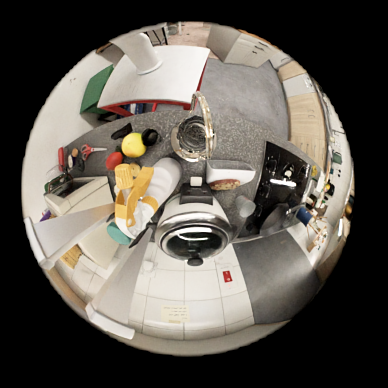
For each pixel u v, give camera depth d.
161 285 0.264
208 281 0.291
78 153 0.264
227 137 0.275
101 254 0.219
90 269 0.197
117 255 0.349
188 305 0.185
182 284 0.279
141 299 0.179
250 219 0.409
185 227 0.207
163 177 0.197
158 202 0.165
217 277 0.306
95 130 0.237
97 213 0.057
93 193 0.234
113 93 0.198
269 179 0.325
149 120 0.251
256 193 0.351
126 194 0.081
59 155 0.191
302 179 0.319
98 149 0.266
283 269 0.223
